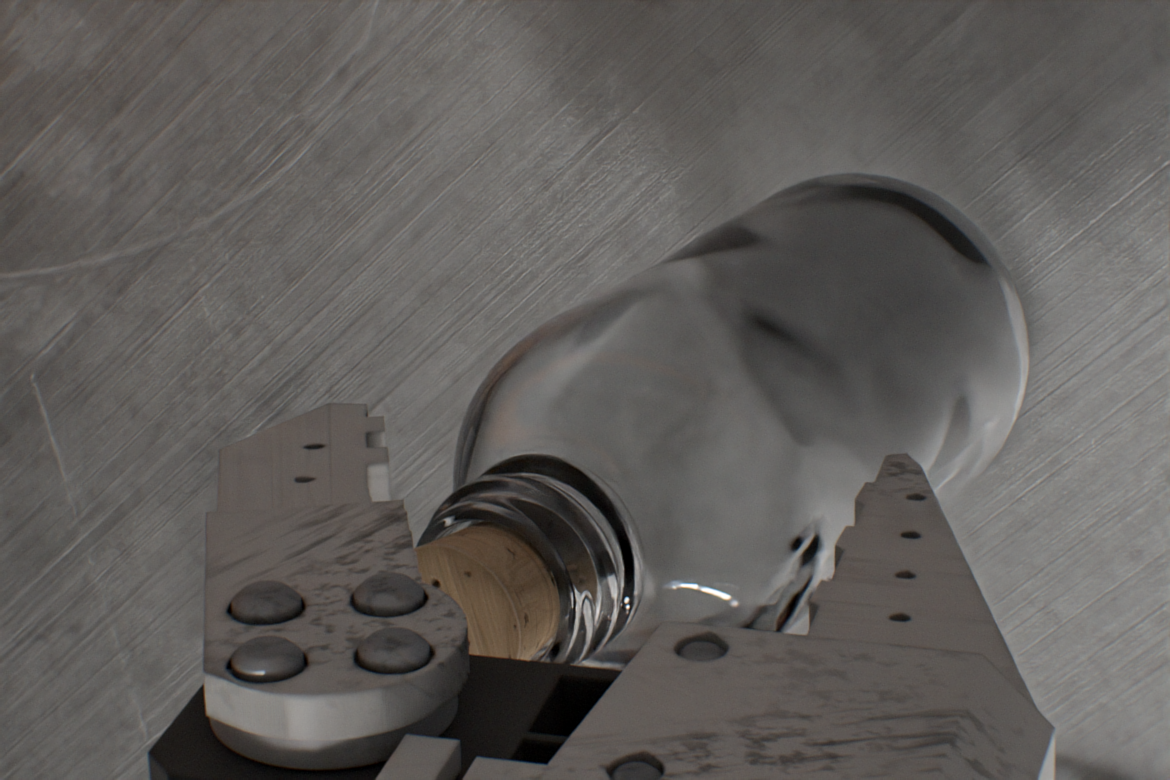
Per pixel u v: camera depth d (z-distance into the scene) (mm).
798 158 395
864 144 391
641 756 259
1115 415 385
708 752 259
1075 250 382
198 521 452
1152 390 382
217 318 441
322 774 265
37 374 458
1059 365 387
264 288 436
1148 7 370
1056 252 383
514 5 407
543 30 406
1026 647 399
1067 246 382
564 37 405
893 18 384
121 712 468
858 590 301
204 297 441
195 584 455
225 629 272
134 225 443
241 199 434
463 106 415
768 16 392
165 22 432
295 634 271
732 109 397
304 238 431
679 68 399
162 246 442
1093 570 392
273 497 323
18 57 445
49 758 476
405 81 418
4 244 455
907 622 294
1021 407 390
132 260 445
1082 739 399
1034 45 377
